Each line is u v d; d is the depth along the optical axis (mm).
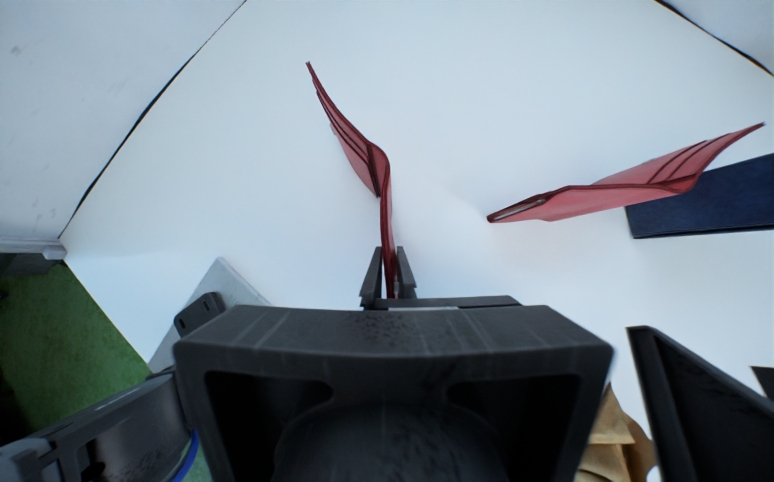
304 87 270
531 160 243
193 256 254
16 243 225
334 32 277
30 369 1142
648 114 240
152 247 259
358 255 242
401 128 255
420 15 273
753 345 203
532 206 155
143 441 106
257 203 256
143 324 249
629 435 146
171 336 235
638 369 73
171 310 248
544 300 226
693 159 122
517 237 235
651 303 217
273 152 262
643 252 223
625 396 208
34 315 1181
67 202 263
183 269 253
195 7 255
